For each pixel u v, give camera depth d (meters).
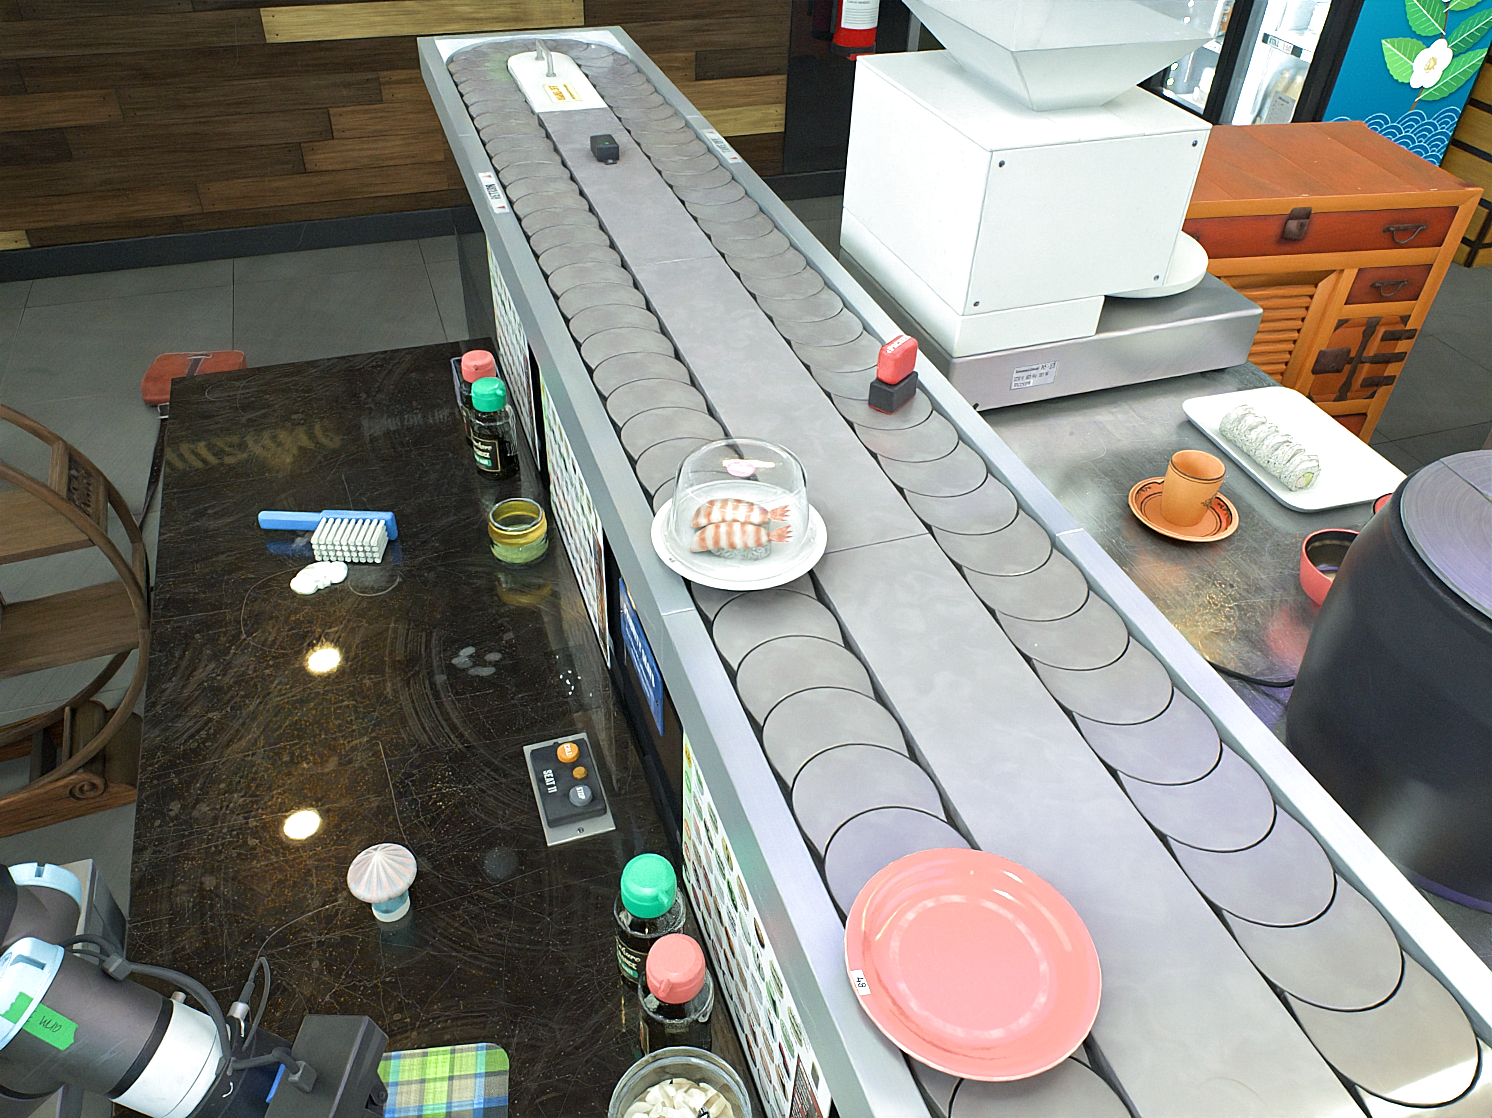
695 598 0.940
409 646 1.345
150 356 3.254
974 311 1.403
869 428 1.150
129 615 1.897
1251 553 1.320
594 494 1.127
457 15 3.545
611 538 1.079
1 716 2.185
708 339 1.274
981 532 1.022
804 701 0.853
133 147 3.469
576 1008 1.000
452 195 2.268
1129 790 0.797
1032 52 1.239
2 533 1.714
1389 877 0.742
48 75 3.284
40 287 3.560
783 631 0.912
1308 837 0.770
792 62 3.985
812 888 0.722
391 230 3.874
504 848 1.128
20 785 2.059
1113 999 0.669
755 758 0.803
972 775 0.798
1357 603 0.942
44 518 1.745
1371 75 3.665
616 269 1.414
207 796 1.165
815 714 0.843
